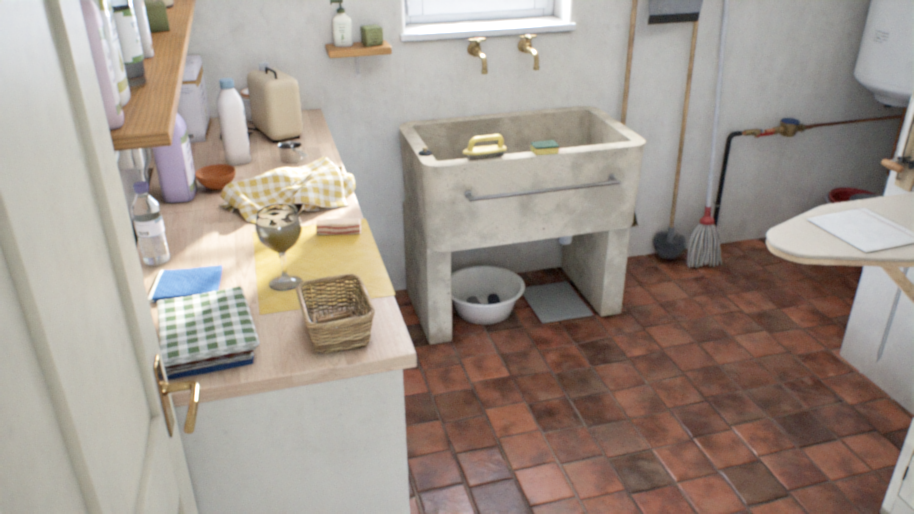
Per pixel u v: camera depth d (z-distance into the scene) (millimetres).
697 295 3527
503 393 2892
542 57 3243
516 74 3246
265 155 2603
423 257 3040
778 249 2060
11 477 672
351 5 2932
